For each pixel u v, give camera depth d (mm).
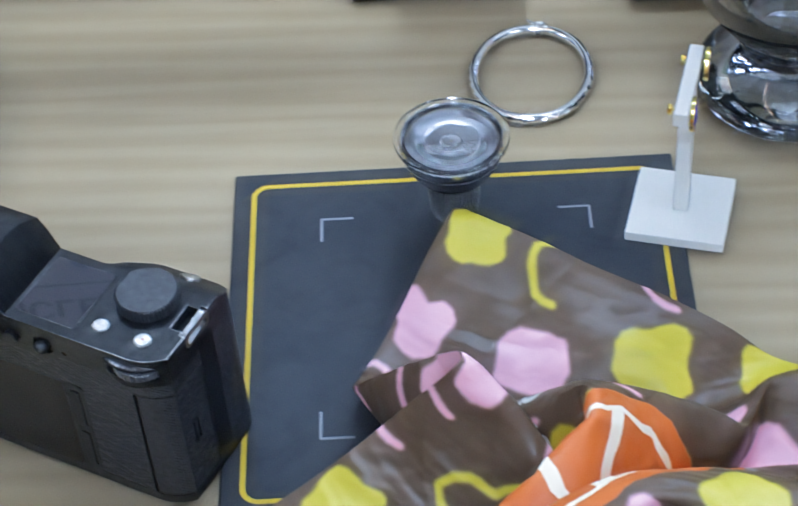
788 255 919
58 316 797
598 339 862
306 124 997
